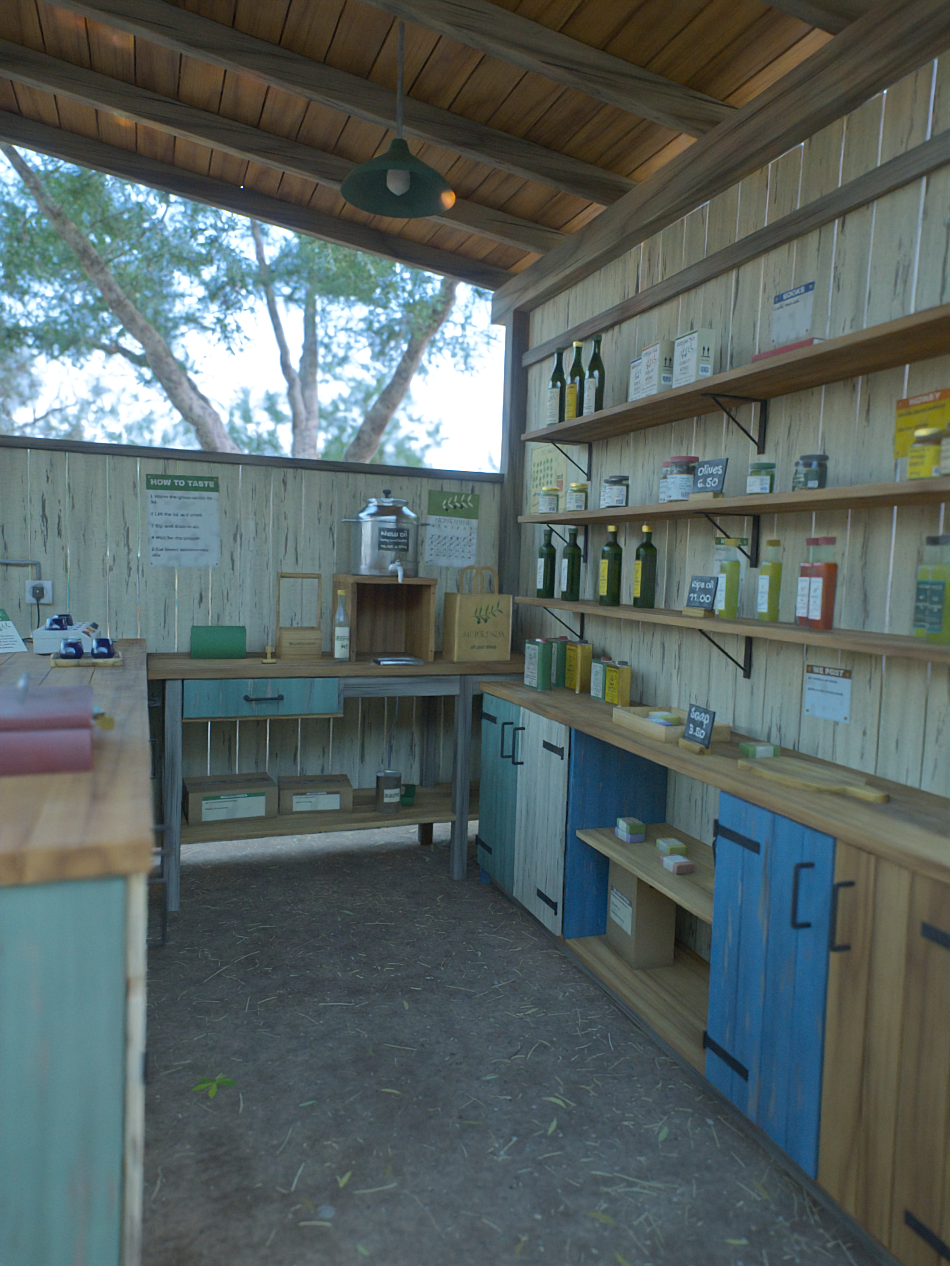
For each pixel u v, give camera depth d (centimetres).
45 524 326.8
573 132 276.7
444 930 296.6
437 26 222.0
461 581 357.3
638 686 296.9
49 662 257.3
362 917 305.3
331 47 252.7
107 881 103.1
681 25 222.2
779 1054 178.3
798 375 206.4
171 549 343.0
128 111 289.9
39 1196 103.8
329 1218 168.2
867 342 175.7
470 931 296.6
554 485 357.3
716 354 257.3
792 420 227.2
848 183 206.6
